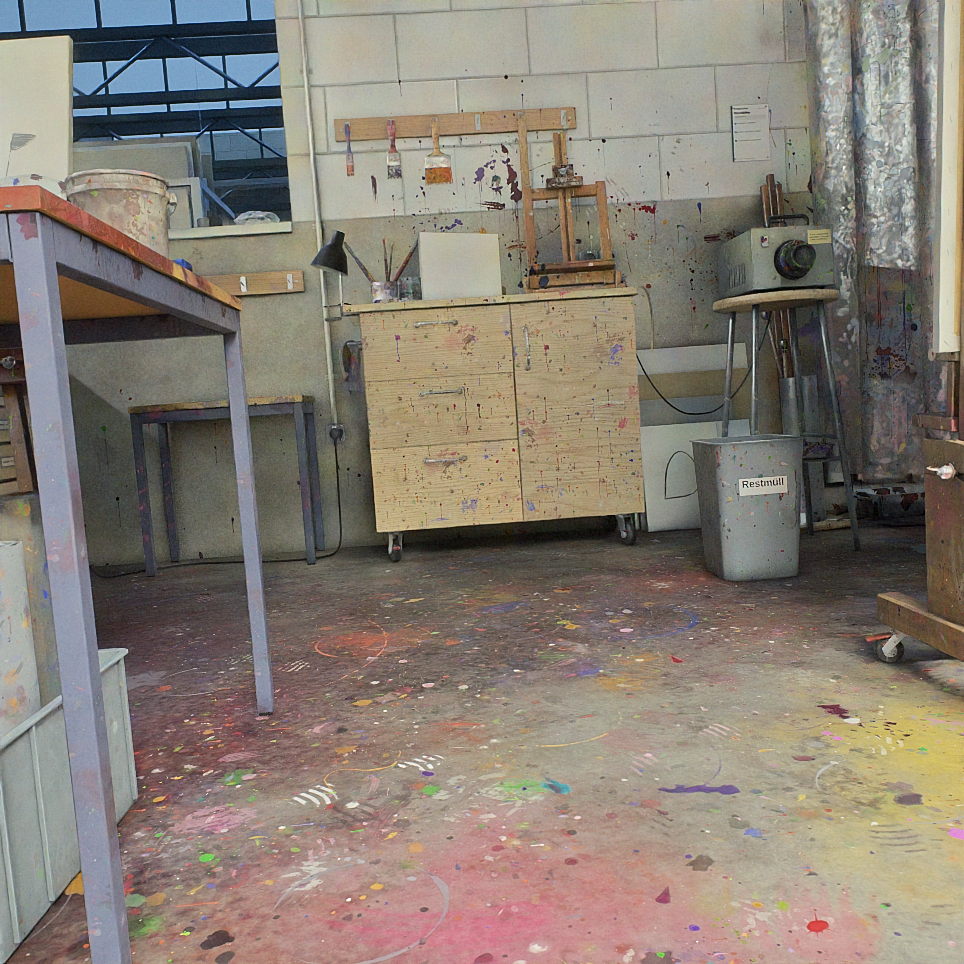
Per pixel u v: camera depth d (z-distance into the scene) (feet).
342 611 7.651
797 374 9.459
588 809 3.686
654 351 11.187
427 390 9.540
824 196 11.208
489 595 7.879
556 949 2.767
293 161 10.818
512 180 10.982
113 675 3.892
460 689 5.346
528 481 9.683
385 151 10.880
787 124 11.109
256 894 3.207
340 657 6.223
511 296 9.467
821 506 10.176
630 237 11.117
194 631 7.296
